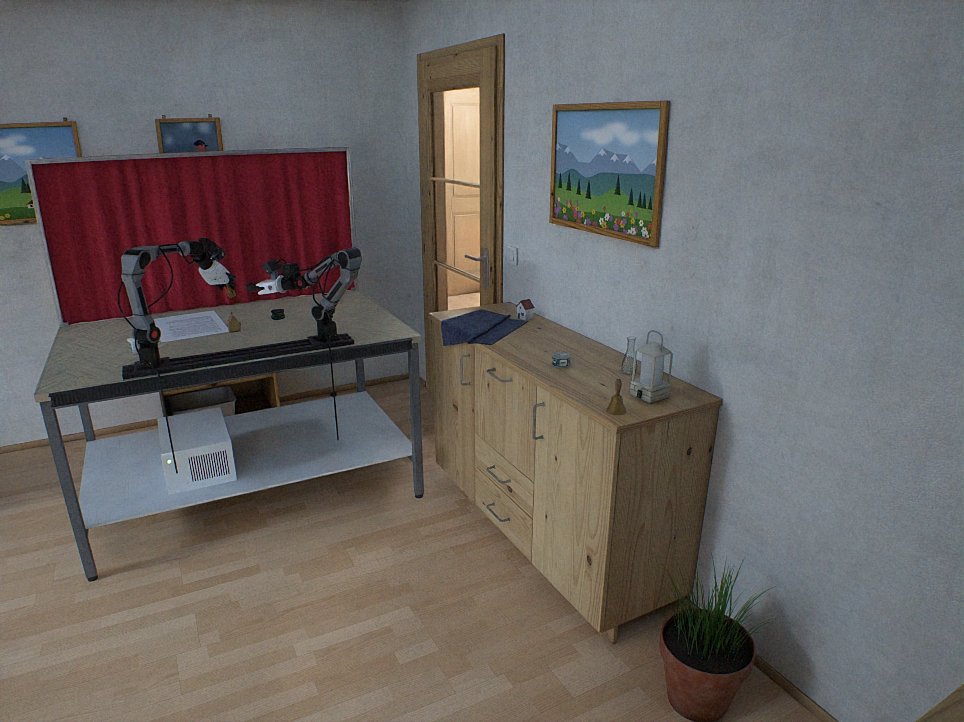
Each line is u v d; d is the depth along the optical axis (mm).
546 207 2820
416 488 3109
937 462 1506
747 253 1916
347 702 2003
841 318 1678
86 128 3262
